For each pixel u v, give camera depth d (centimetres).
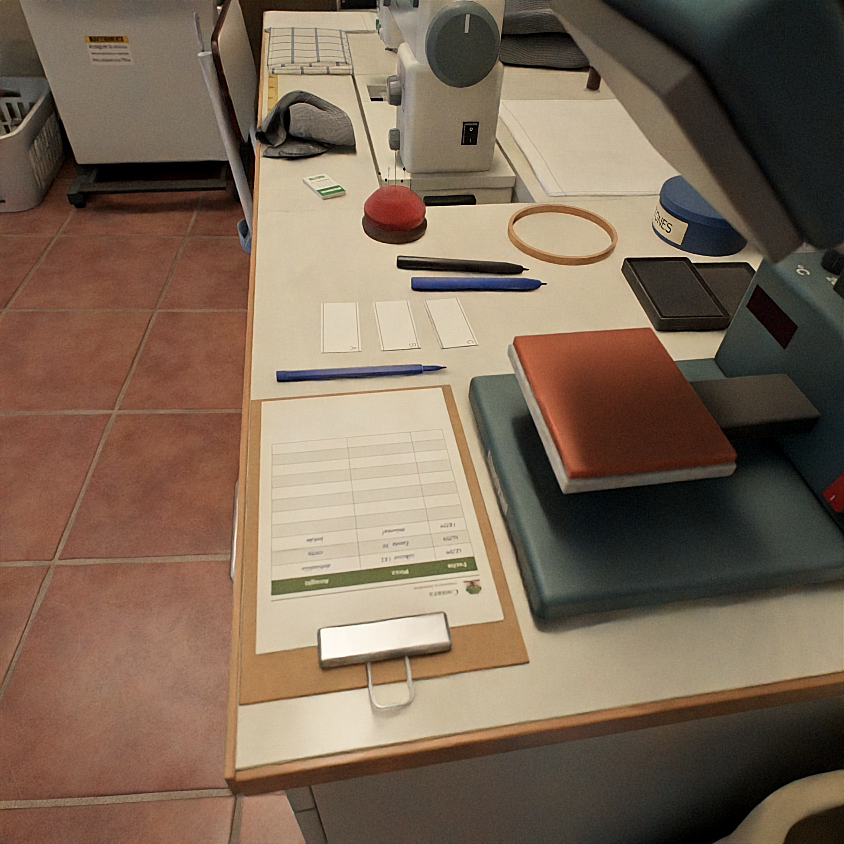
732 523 40.1
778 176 22.1
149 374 162.2
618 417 36.7
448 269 65.3
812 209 23.1
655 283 63.3
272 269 64.4
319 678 35.0
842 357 38.5
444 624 36.5
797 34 18.4
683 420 36.8
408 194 68.3
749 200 23.2
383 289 62.8
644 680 36.1
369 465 46.0
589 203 78.2
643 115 26.9
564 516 39.9
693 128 20.8
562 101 103.0
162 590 119.6
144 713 103.9
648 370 39.9
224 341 173.1
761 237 24.5
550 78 112.0
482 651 36.6
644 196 80.3
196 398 156.8
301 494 43.8
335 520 42.4
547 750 44.4
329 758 32.5
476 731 33.8
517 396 47.6
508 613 38.3
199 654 111.3
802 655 37.6
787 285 42.6
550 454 36.1
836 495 39.0
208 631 114.3
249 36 243.5
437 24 66.9
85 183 214.3
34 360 164.0
